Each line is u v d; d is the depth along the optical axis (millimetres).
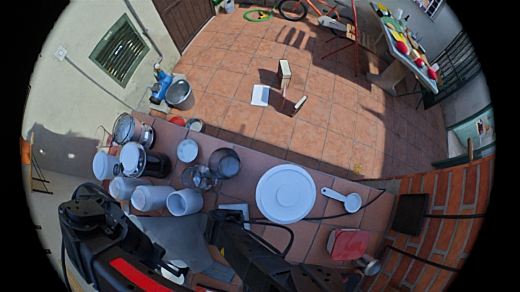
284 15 1666
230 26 1698
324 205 457
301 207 244
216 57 1575
